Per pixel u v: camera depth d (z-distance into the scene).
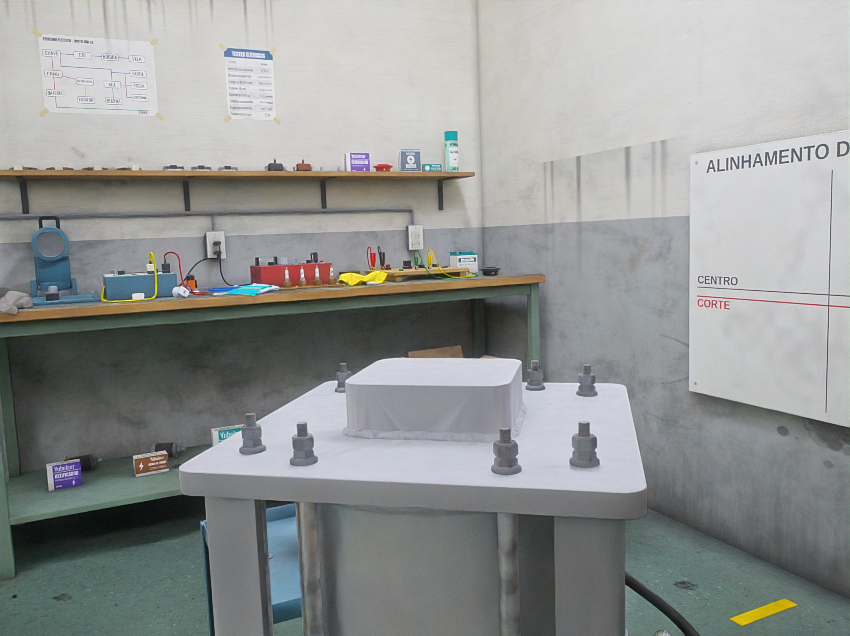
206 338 3.107
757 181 2.136
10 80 2.713
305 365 3.310
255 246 3.165
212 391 3.137
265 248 3.184
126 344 2.969
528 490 0.606
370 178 3.290
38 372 2.837
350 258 3.361
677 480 2.563
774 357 2.133
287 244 3.226
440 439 0.752
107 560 2.436
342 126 3.290
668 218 2.499
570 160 2.965
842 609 1.952
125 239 2.933
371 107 3.343
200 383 3.112
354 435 0.778
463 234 3.610
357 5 3.273
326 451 0.731
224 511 0.700
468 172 3.367
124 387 2.980
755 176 2.141
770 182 2.097
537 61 3.115
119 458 2.933
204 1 2.988
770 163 2.091
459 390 0.748
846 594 2.010
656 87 2.500
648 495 2.705
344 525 0.710
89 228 2.873
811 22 1.965
